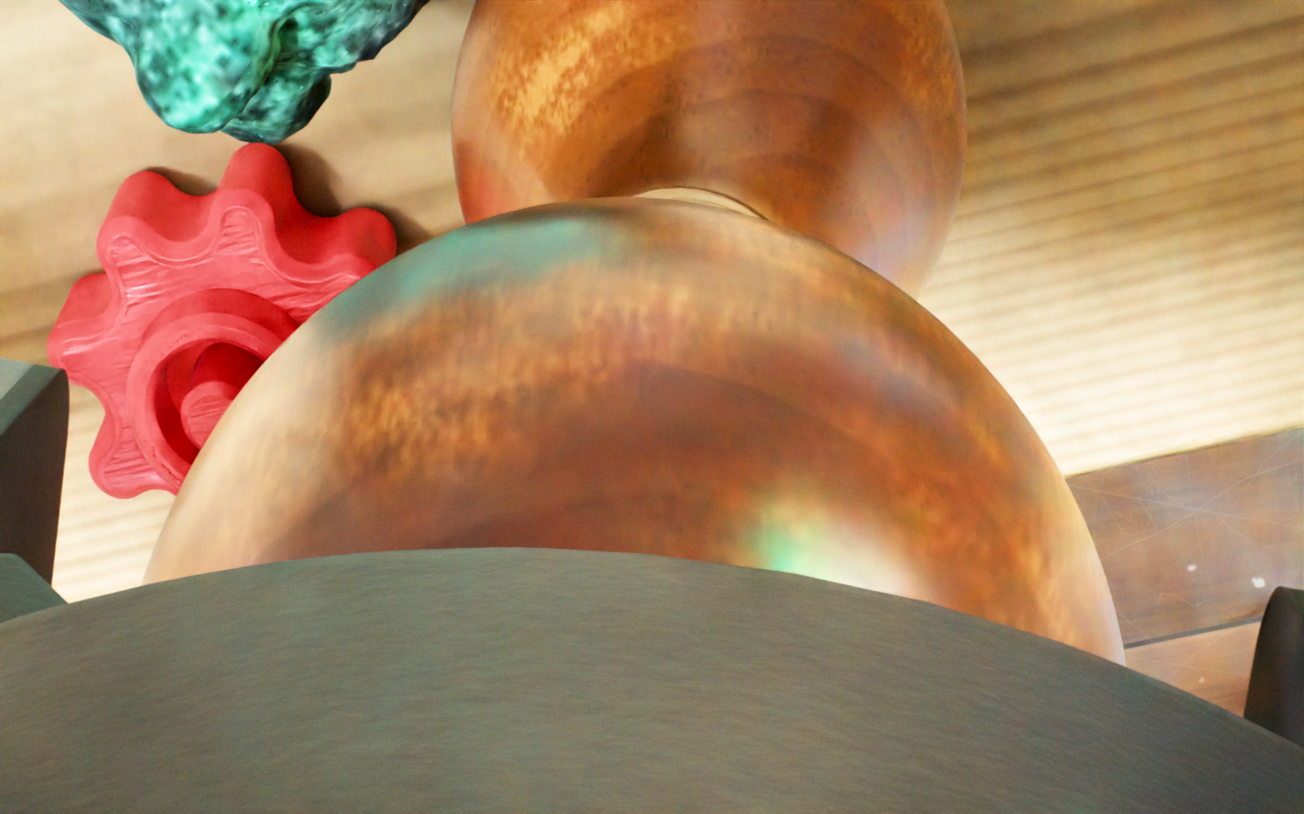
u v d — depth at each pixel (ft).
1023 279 1.150
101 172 1.161
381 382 0.693
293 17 0.934
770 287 0.705
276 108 0.975
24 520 0.584
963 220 1.141
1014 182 1.133
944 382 0.712
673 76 0.959
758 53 0.965
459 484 0.668
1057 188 1.133
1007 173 1.132
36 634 0.198
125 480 1.167
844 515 0.670
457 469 0.670
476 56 1.019
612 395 0.674
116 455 1.163
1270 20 1.099
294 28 0.938
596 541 0.657
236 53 0.915
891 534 0.673
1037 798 0.171
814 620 0.193
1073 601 0.710
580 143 0.962
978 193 1.136
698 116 0.950
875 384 0.694
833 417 0.682
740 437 0.671
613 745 0.167
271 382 0.725
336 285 1.125
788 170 0.951
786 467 0.670
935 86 1.008
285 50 0.942
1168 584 4.173
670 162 0.939
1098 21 1.104
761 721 0.174
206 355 1.140
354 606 0.192
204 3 0.911
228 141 1.151
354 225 1.141
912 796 0.167
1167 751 0.188
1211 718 0.199
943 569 0.677
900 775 0.169
